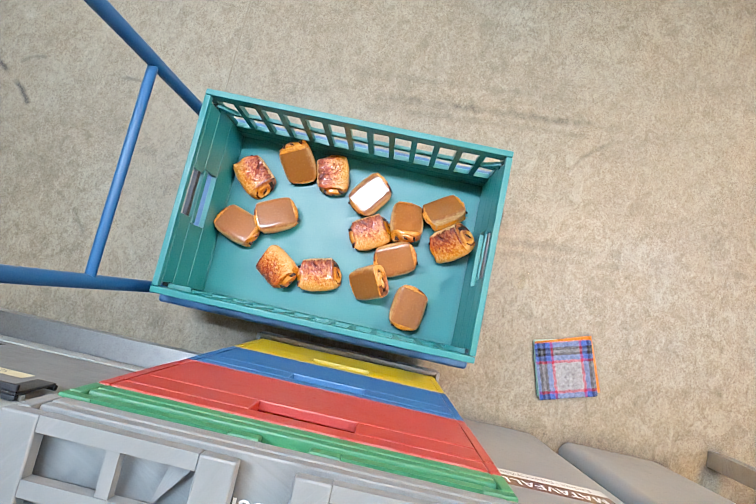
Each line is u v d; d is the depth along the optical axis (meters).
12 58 1.259
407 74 1.249
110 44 1.264
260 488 0.329
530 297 1.169
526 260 1.181
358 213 0.995
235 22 1.271
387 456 0.392
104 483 0.311
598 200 1.201
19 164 1.220
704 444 1.121
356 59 1.255
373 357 0.995
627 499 0.794
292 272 0.944
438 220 0.950
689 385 1.139
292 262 0.959
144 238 1.192
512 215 1.197
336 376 0.727
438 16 1.271
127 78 1.250
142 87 0.761
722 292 1.169
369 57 1.256
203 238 0.938
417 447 0.440
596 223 1.193
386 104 1.238
